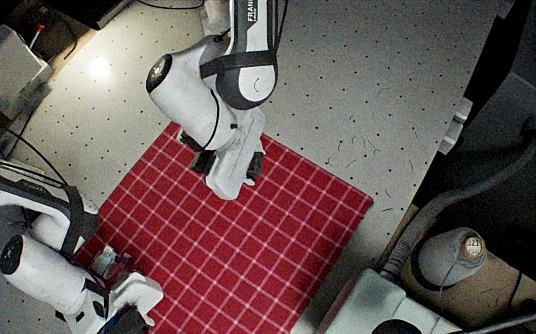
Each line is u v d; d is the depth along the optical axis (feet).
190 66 1.907
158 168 3.142
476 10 3.779
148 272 2.796
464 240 2.196
